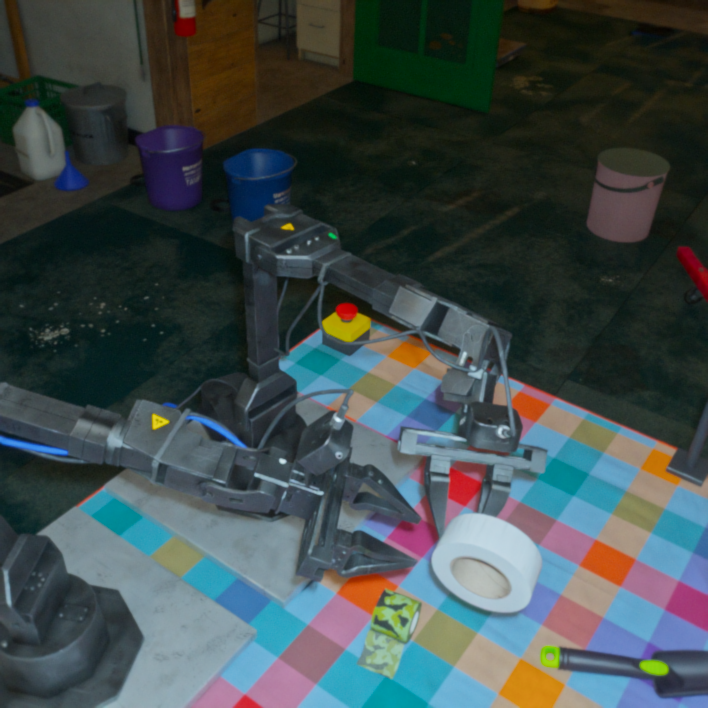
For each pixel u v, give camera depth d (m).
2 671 0.972
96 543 1.188
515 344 3.150
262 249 0.996
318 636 1.096
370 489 1.292
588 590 1.171
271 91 5.322
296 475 0.799
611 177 3.700
